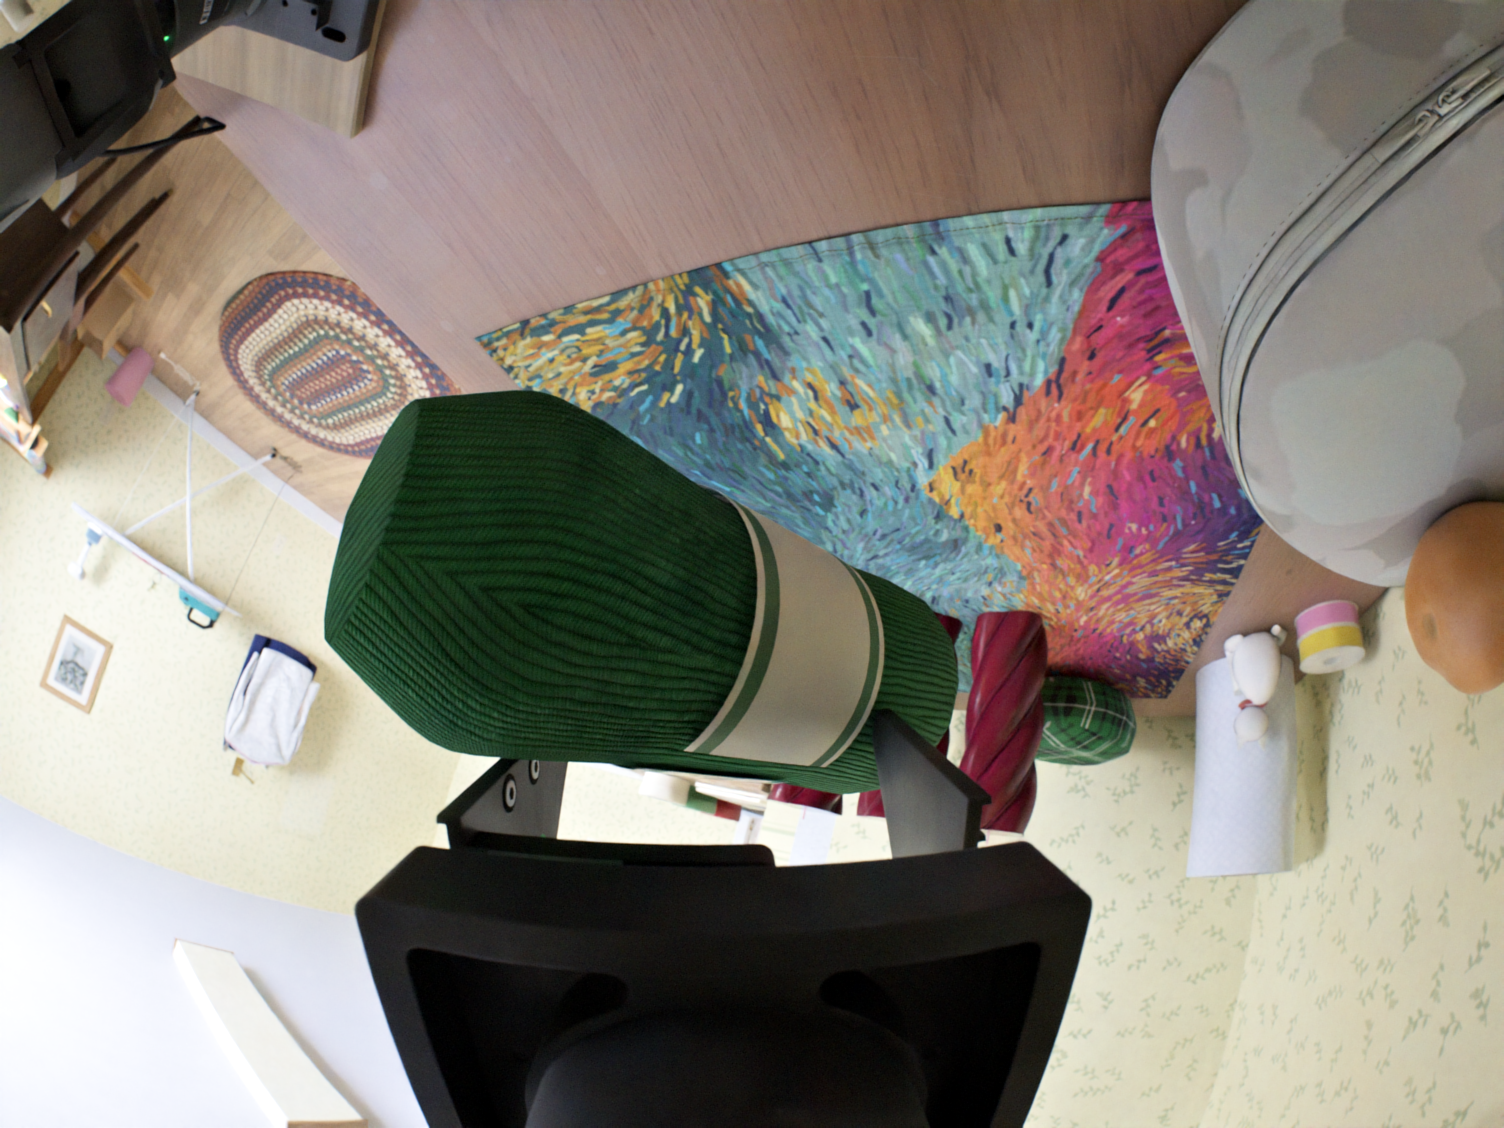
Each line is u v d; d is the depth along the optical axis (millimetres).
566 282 321
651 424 422
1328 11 66
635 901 71
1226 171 117
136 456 2201
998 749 478
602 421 122
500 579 93
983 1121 65
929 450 372
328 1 152
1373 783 318
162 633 2328
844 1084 50
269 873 2677
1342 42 64
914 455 379
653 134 230
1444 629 102
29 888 927
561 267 311
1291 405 121
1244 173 109
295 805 2941
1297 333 104
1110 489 352
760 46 185
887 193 231
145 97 112
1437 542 108
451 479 95
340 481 2767
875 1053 59
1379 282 79
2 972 447
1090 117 170
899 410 347
